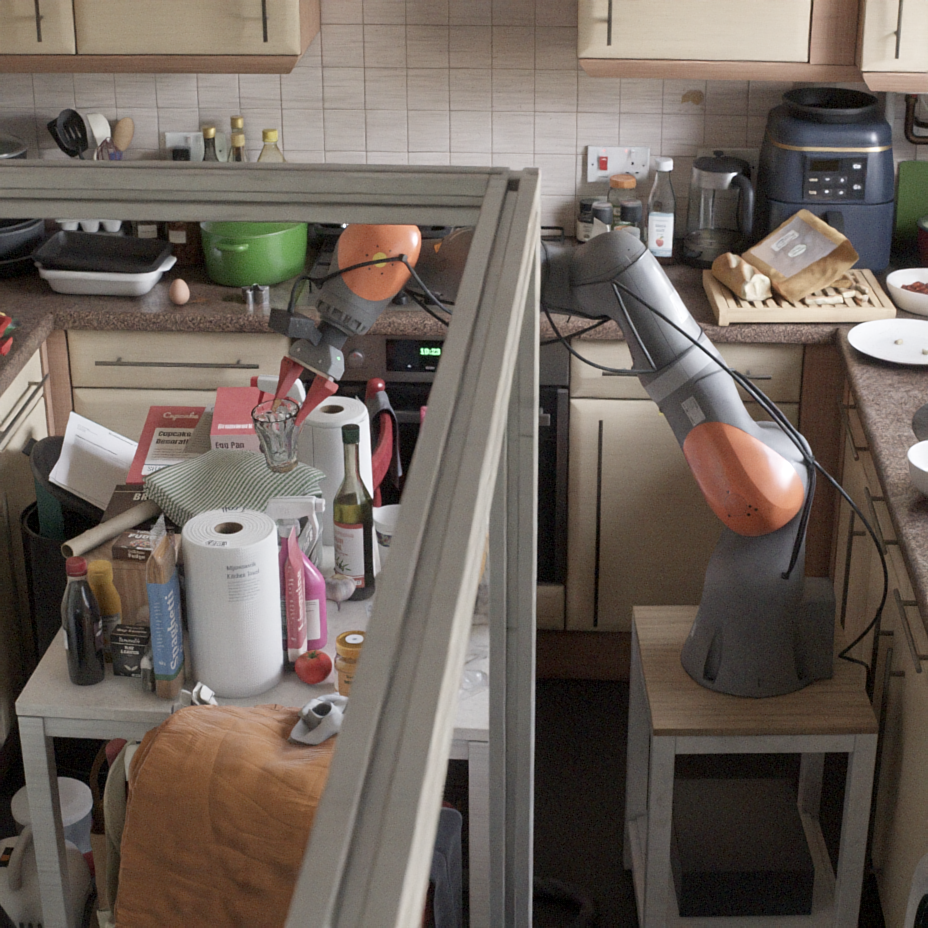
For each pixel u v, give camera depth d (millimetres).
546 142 4429
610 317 3138
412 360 4053
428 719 764
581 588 4252
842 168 4087
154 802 2604
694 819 3458
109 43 4080
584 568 4231
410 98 4406
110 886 2707
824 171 4090
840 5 3953
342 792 716
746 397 4047
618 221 4395
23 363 3828
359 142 4456
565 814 3908
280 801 2568
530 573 1640
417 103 4410
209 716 2668
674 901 3397
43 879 3029
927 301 3964
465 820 3889
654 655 3335
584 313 3122
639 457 4114
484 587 3245
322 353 3039
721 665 3211
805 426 4062
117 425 4160
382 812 720
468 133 4432
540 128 4416
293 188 1518
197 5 4035
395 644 822
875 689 3483
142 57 4094
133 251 4232
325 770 2602
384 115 4426
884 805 3368
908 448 3361
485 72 4371
